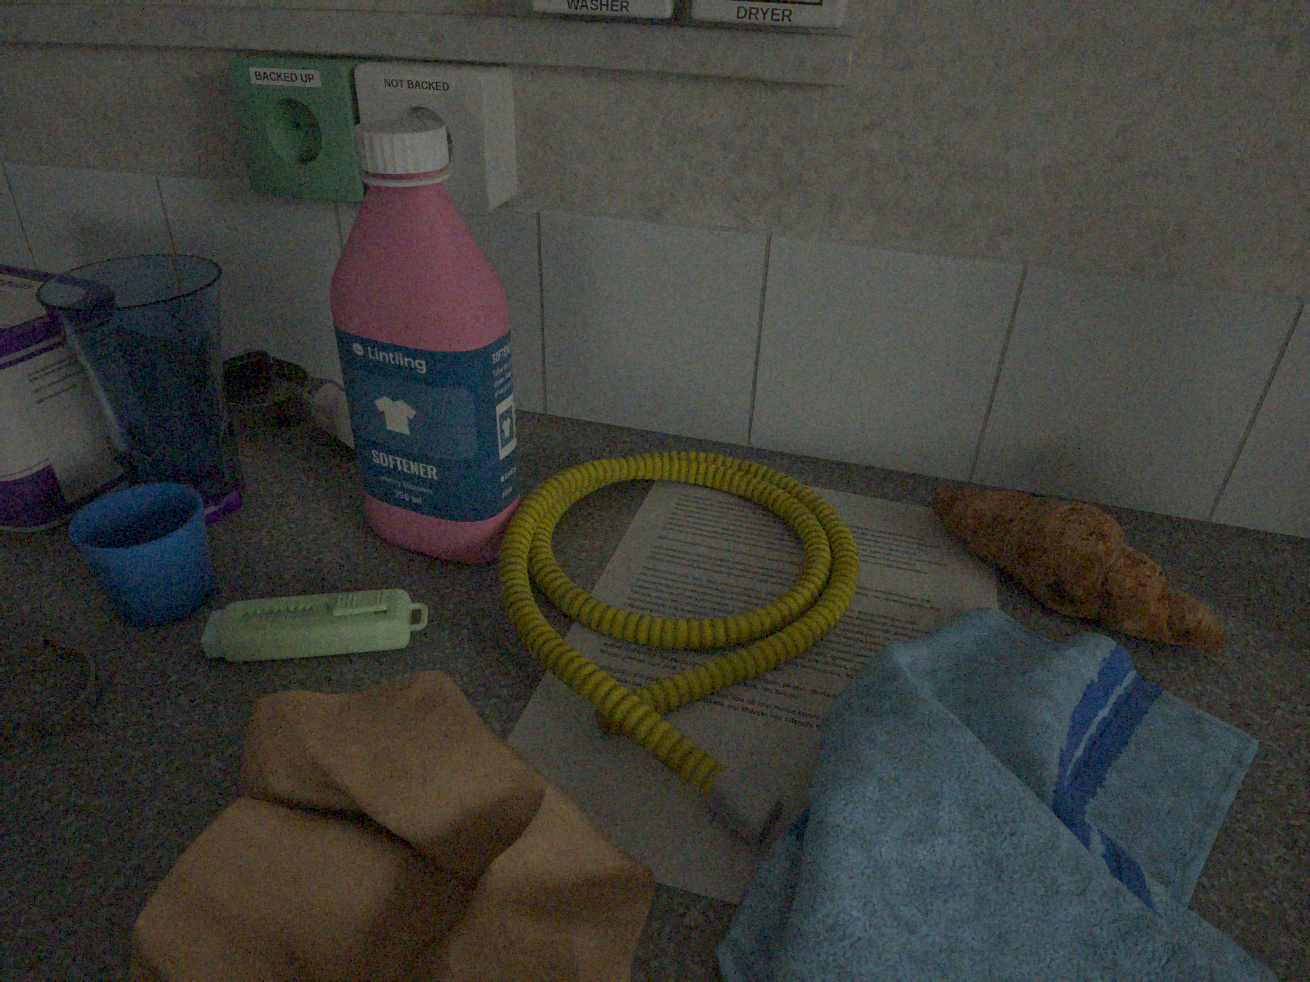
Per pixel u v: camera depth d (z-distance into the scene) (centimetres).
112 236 64.4
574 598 42.6
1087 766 35.7
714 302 54.6
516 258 56.6
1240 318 46.8
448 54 50.6
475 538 45.6
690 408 59.0
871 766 30.3
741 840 32.8
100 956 27.7
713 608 44.5
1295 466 50.1
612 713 34.9
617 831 32.9
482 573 46.3
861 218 50.9
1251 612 45.6
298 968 26.2
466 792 27.9
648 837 32.7
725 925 29.8
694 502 53.0
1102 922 26.7
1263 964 28.9
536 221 54.9
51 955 27.6
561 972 23.7
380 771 28.2
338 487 53.0
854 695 34.4
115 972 27.3
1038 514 45.6
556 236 55.1
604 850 28.1
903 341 52.7
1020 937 26.8
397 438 43.3
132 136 61.0
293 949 26.4
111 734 35.8
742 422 58.5
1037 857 28.0
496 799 27.9
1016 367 51.6
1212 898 31.1
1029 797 29.5
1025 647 41.4
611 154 52.8
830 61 45.6
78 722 36.2
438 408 41.5
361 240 39.4
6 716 36.3
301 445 57.2
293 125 54.2
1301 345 46.6
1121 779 35.3
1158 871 31.6
